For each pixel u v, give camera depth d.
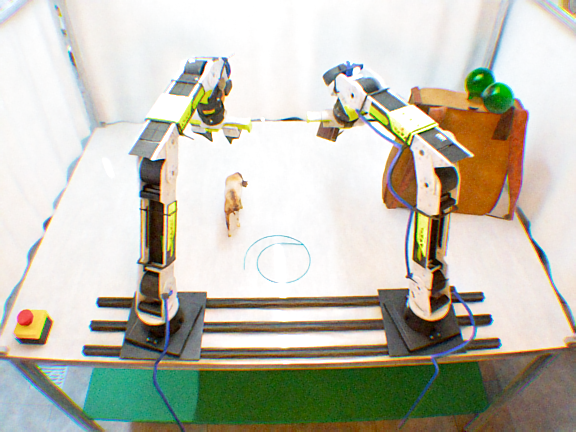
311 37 1.414
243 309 1.071
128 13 1.344
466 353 0.983
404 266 1.167
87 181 1.404
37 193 1.212
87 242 1.217
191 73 0.894
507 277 1.138
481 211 1.281
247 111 1.626
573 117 1.036
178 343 0.958
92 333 1.013
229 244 1.219
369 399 1.465
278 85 1.549
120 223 1.271
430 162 0.747
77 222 1.272
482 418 1.421
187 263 1.170
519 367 1.764
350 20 1.380
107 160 1.482
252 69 1.505
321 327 1.015
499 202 1.347
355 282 1.130
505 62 1.363
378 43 1.445
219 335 1.019
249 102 1.600
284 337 1.017
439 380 1.509
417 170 0.787
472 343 0.983
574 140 1.037
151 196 0.824
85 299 1.081
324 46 1.444
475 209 1.280
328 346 0.979
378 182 1.408
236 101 1.586
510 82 1.334
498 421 1.602
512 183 1.135
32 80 1.186
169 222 0.855
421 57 1.475
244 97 1.581
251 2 1.331
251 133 1.593
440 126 1.051
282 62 1.487
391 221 1.285
